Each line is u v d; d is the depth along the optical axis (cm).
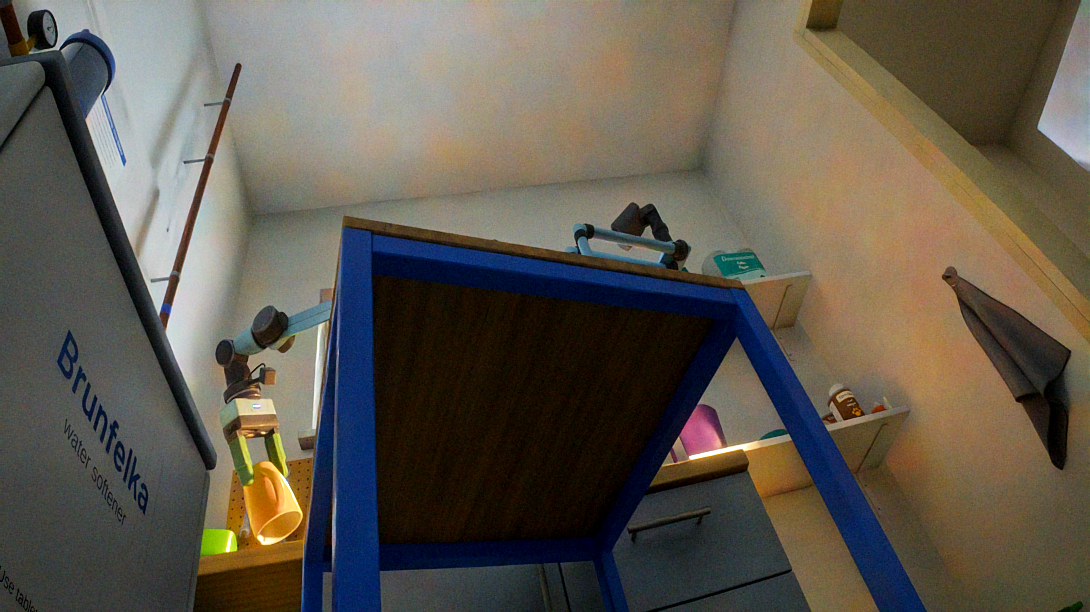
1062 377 123.1
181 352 155.7
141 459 35.2
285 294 215.1
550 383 76.0
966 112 308.0
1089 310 115.4
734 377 202.1
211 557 97.8
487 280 60.9
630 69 248.9
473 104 240.7
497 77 236.9
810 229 210.1
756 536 108.3
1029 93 307.3
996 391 141.1
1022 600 135.4
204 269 179.8
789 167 218.5
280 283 218.6
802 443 61.4
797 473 169.0
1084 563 118.7
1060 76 80.2
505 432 79.3
